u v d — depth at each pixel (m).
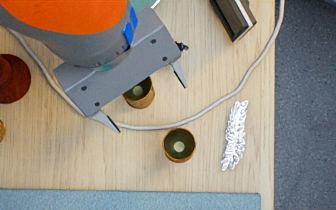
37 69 1.207
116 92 0.957
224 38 1.211
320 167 2.046
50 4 0.750
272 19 1.213
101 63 0.867
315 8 2.089
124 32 0.847
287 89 2.067
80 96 0.930
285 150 2.051
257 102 1.200
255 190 1.187
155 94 1.202
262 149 1.193
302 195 2.039
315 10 2.089
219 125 1.197
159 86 1.204
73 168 1.192
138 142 1.195
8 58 1.198
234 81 1.204
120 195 1.175
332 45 2.079
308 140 2.053
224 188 1.187
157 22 0.918
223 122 1.197
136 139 1.196
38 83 1.205
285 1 2.092
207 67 1.206
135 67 0.941
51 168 1.192
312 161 2.048
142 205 1.173
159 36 0.923
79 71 0.919
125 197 1.175
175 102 1.201
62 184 1.189
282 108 2.062
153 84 1.204
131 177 1.190
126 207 1.173
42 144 1.196
